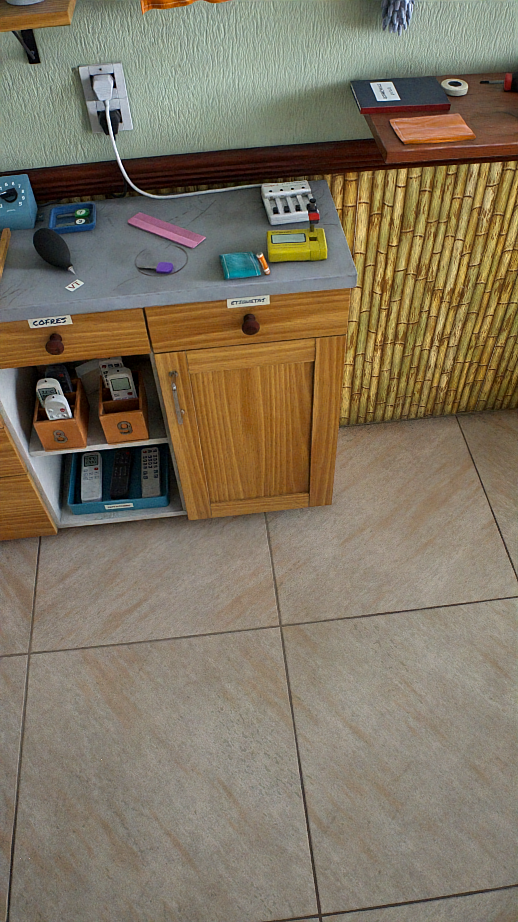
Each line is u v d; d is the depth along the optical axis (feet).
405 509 5.927
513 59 3.987
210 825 4.428
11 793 4.578
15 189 4.032
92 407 5.158
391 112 3.722
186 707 4.923
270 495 5.529
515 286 5.388
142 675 5.081
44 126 4.011
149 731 4.822
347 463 6.257
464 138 3.500
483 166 4.526
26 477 4.964
